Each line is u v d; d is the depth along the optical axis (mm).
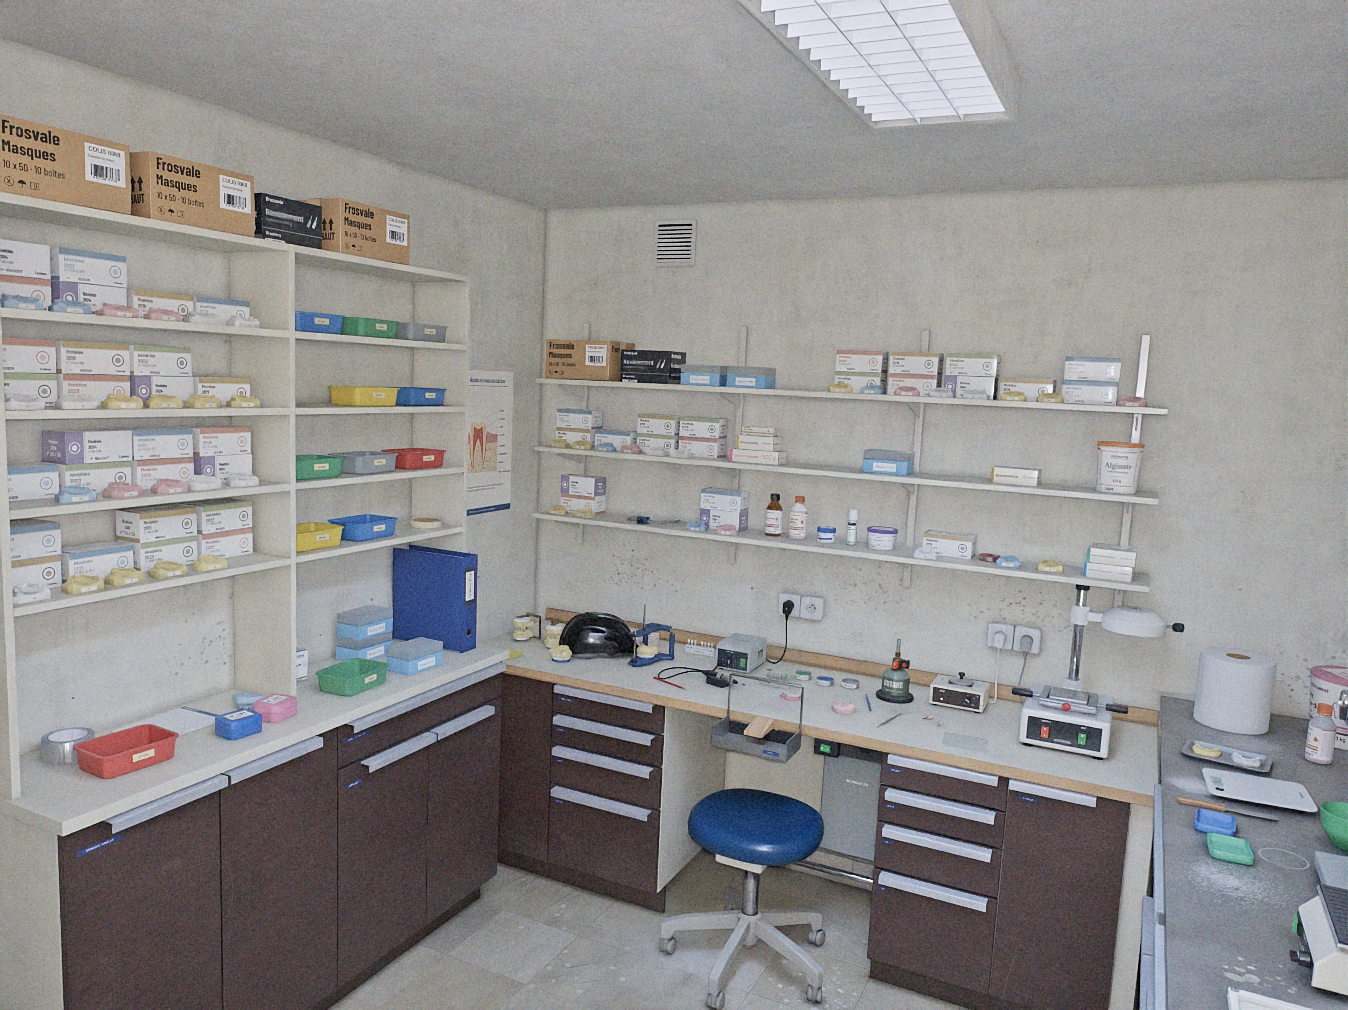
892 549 3311
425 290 3245
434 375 3262
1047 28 1743
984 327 3217
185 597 2592
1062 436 3143
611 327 3831
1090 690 3179
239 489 2447
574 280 3884
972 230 3205
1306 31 1702
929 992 2963
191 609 2612
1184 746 2604
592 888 3477
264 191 2692
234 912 2359
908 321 3324
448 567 3183
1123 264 3019
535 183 3389
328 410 2686
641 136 2659
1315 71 1903
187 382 2422
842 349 3433
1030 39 1800
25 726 2245
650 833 3266
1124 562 2925
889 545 3294
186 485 2334
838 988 2984
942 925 2854
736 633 3627
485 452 3702
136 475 2328
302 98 2430
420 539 3081
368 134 2779
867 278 3371
